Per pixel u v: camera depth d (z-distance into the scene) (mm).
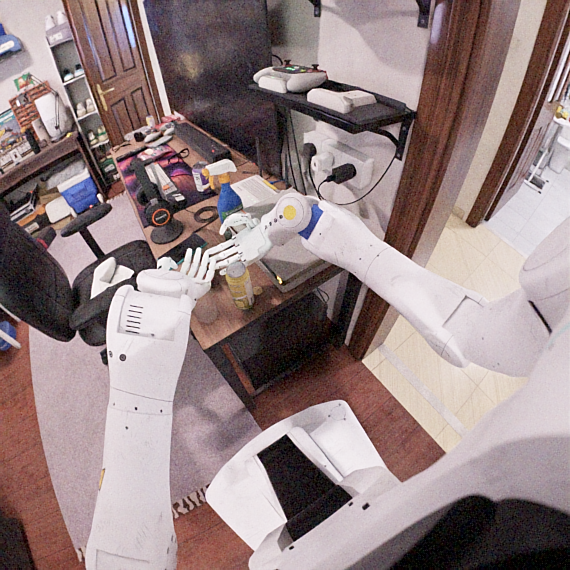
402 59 427
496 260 1679
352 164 671
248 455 791
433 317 355
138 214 958
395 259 420
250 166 1119
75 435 1059
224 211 809
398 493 113
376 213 749
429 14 322
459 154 490
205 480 980
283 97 511
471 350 284
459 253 1727
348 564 86
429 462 980
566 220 145
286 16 571
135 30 1781
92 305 746
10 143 1685
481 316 272
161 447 258
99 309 745
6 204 2008
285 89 509
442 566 51
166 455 263
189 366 1314
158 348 284
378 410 1153
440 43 340
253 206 829
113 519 194
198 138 1212
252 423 1139
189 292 434
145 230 895
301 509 380
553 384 51
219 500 658
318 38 548
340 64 553
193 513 891
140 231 1980
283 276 656
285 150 960
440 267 1655
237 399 1210
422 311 368
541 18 718
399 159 580
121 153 1361
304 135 760
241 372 1299
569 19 668
